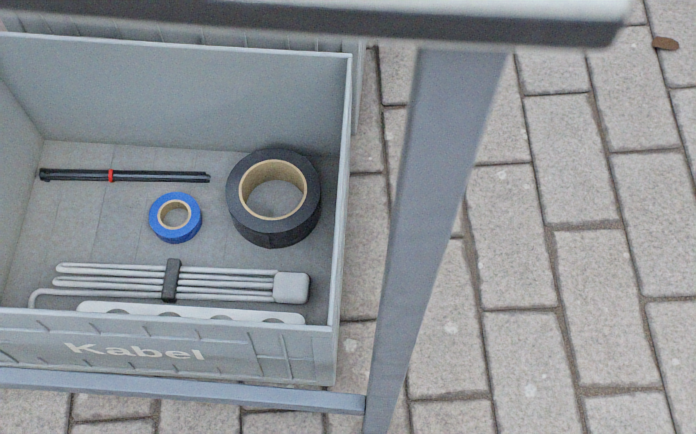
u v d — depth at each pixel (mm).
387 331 472
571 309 915
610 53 1066
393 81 1054
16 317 703
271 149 949
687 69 1053
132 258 943
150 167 995
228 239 951
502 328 905
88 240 954
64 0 187
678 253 943
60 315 691
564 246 948
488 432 857
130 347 778
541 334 902
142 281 919
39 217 968
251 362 801
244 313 867
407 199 307
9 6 192
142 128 967
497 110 1032
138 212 969
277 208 968
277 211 967
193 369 859
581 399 873
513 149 1006
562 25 179
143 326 713
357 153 1008
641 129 1015
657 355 892
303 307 913
